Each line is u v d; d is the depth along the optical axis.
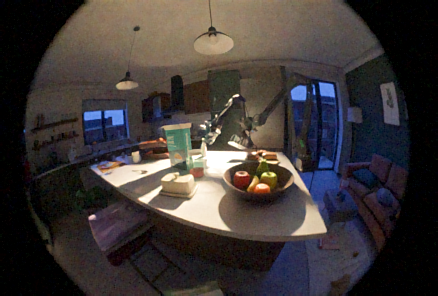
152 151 1.294
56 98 0.684
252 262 0.629
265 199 0.360
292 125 2.116
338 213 0.653
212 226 0.303
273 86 1.648
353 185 0.839
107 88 2.010
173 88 2.805
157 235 1.010
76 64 0.648
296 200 0.357
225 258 0.711
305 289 0.252
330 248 0.510
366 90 0.751
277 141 1.826
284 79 1.938
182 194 0.467
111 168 0.813
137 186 0.542
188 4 0.612
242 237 0.272
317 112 2.079
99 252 0.535
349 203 0.649
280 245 0.516
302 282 0.341
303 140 0.554
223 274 0.645
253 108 1.854
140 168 0.823
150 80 2.667
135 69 1.852
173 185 0.468
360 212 0.546
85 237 0.605
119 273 0.423
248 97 1.840
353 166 0.985
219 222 0.318
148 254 0.790
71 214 0.809
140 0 0.334
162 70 2.264
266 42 1.383
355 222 0.570
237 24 1.021
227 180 0.478
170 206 0.399
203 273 0.660
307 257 0.575
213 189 0.516
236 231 0.277
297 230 0.229
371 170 0.711
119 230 0.343
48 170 0.515
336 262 0.311
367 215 0.389
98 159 1.637
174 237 0.870
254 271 0.632
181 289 0.212
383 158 0.449
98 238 0.247
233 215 0.344
